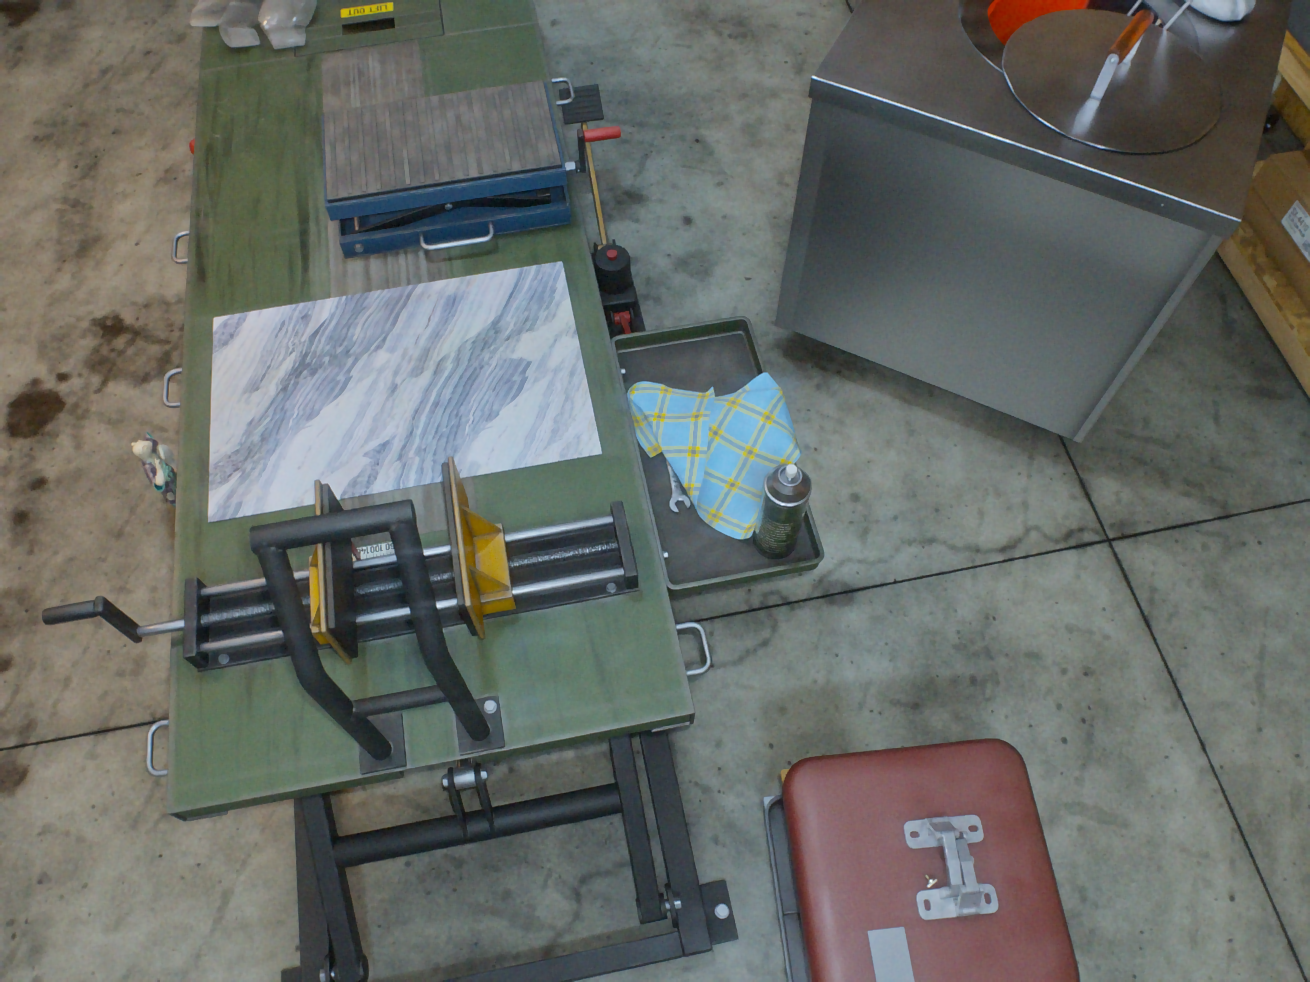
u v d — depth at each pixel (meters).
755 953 1.651
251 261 1.686
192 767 1.262
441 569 1.394
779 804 1.686
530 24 1.999
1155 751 1.814
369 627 1.352
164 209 2.505
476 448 1.494
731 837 1.745
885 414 2.184
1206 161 1.506
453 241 1.660
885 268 1.881
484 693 1.311
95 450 2.146
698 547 1.468
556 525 1.392
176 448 2.148
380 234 1.660
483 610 1.344
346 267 1.677
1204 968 1.630
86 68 2.790
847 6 2.901
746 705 1.863
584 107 2.273
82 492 2.094
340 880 1.545
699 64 2.768
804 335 2.292
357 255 1.685
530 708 1.301
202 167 1.802
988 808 1.368
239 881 1.708
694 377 1.620
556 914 1.683
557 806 1.574
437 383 1.554
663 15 2.879
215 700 1.306
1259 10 1.699
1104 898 1.688
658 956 1.594
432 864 1.723
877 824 1.360
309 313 1.625
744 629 1.938
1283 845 1.727
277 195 1.764
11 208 2.515
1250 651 1.908
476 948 1.656
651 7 2.898
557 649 1.341
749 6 2.900
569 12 2.888
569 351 1.583
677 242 2.435
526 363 1.572
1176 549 2.019
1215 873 1.705
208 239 1.713
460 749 1.268
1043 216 1.616
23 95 2.737
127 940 1.658
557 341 1.593
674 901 1.610
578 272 1.669
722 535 1.478
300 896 1.639
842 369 2.244
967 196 1.656
